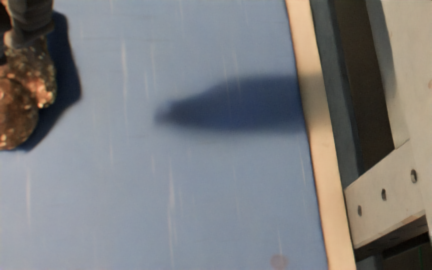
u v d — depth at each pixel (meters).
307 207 0.497
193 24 0.511
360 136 1.567
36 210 0.419
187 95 0.489
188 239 0.452
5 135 0.414
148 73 0.482
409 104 0.358
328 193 0.511
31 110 0.427
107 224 0.434
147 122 0.469
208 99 0.495
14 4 0.323
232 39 0.521
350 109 1.241
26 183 0.423
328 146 0.525
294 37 0.548
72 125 0.447
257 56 0.525
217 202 0.470
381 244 0.515
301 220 0.491
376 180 0.458
